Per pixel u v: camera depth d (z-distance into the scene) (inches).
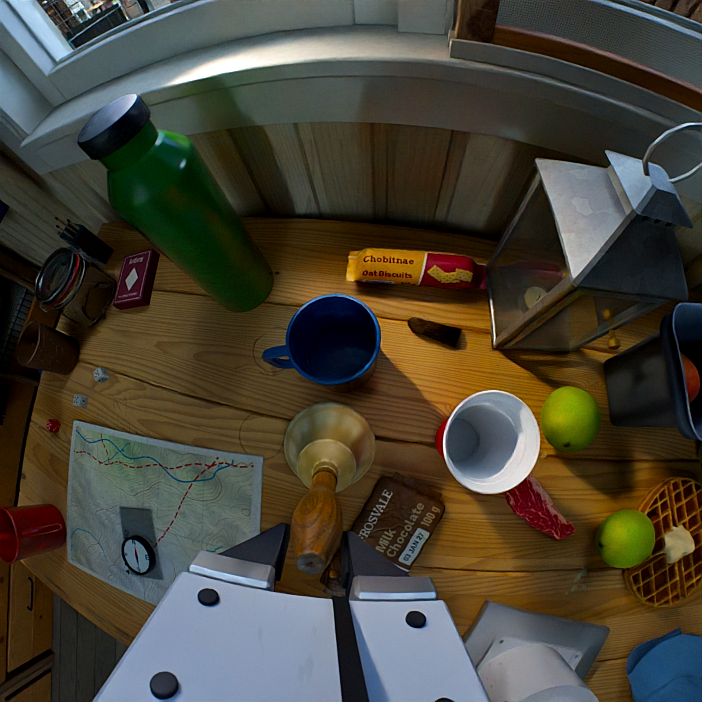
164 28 8.30
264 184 15.60
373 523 10.97
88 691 26.87
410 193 14.12
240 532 11.56
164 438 13.39
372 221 16.96
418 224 16.35
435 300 14.04
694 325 7.50
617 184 5.57
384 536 10.74
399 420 12.56
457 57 6.82
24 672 22.72
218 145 12.65
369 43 7.61
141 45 8.94
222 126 11.18
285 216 17.87
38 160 12.67
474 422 11.77
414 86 8.37
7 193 16.54
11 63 7.96
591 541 9.53
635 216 5.24
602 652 7.33
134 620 10.24
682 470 9.51
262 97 9.64
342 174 13.74
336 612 2.48
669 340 7.22
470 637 8.65
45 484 13.13
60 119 10.23
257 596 2.67
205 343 14.71
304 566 3.99
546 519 9.97
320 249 15.63
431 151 11.33
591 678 6.92
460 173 12.09
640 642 7.02
